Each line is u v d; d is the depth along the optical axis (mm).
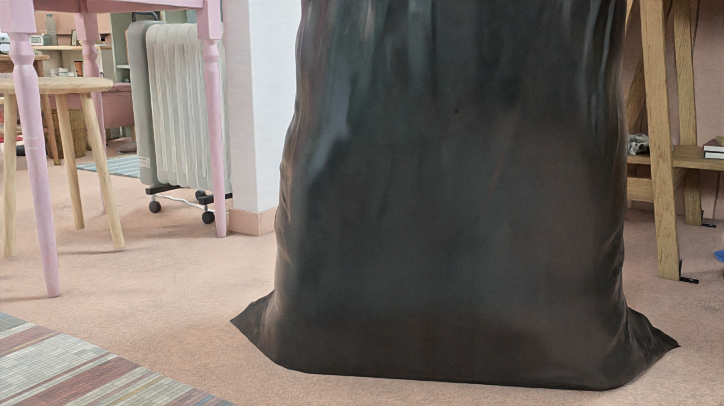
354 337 1008
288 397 974
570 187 907
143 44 2016
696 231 1881
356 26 869
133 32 2017
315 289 1012
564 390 996
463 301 959
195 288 1424
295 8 1842
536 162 880
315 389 997
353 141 910
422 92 853
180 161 2054
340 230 970
